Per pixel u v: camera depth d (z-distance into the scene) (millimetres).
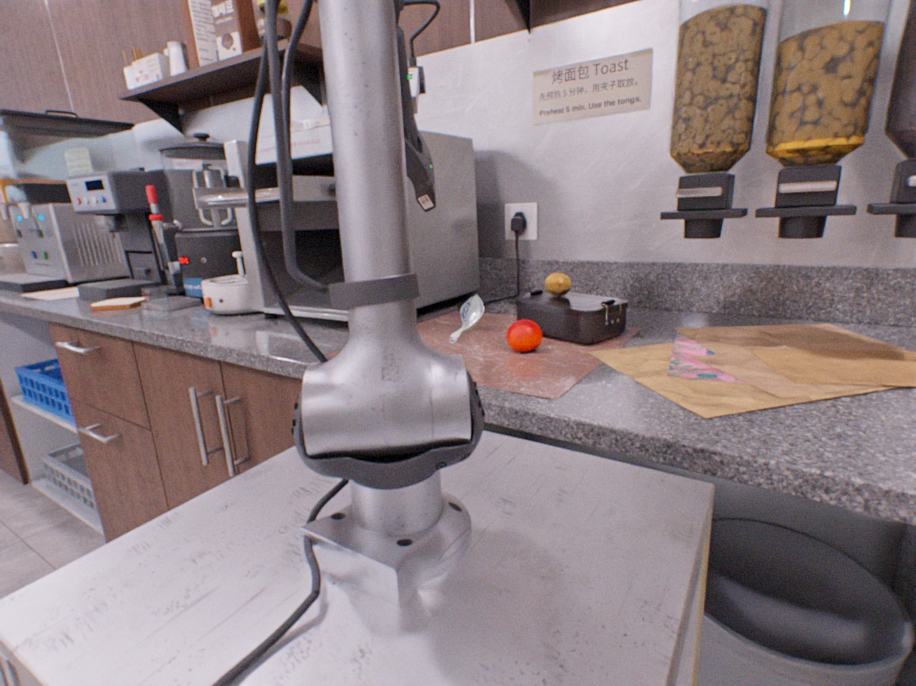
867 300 881
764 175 929
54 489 1970
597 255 1135
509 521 382
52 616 313
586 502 402
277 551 360
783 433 502
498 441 511
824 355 720
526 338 776
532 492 419
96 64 2136
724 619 924
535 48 1102
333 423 309
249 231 1071
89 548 1796
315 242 1212
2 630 304
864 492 418
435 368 325
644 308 1089
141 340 1095
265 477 461
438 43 1238
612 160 1069
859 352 726
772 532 867
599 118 1063
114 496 1495
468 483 436
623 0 996
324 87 1464
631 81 1011
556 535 364
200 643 287
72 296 1578
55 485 1955
